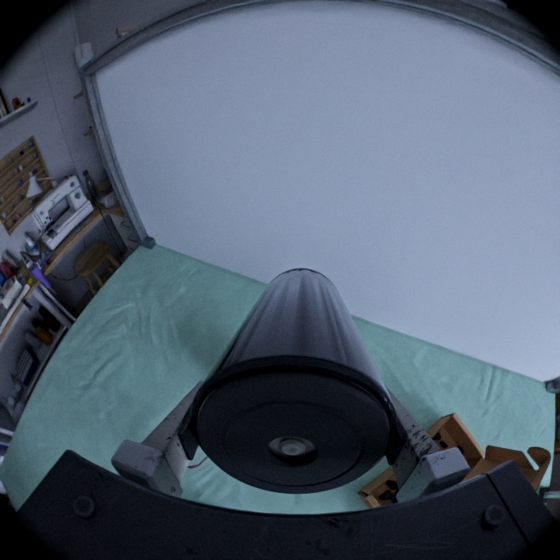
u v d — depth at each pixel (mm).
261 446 67
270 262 680
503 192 265
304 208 495
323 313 100
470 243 369
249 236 634
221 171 502
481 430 446
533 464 309
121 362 585
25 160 719
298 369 63
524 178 223
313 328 82
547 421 385
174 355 613
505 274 363
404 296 553
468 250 381
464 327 527
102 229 1688
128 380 554
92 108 401
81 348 596
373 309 641
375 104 278
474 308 468
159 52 282
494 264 365
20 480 225
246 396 62
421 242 426
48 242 894
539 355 431
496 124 197
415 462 54
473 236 355
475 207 316
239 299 734
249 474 73
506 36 74
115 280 778
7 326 630
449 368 580
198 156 489
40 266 861
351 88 272
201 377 580
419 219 393
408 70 211
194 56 287
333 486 71
